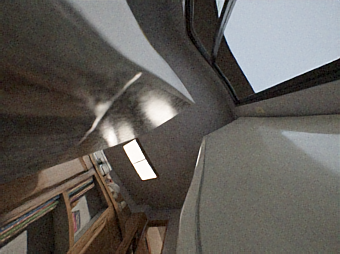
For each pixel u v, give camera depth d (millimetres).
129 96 173
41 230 1117
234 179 325
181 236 242
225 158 542
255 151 404
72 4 58
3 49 65
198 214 267
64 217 1087
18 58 68
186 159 2441
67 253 1037
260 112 814
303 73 584
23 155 174
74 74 78
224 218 230
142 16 2294
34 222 1107
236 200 251
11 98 86
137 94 184
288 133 433
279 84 668
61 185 1058
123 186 3461
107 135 302
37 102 92
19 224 984
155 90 210
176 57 2160
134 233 2459
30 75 75
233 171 375
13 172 227
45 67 72
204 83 2068
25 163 205
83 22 61
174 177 2621
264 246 193
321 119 474
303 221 208
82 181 1199
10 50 65
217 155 656
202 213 262
